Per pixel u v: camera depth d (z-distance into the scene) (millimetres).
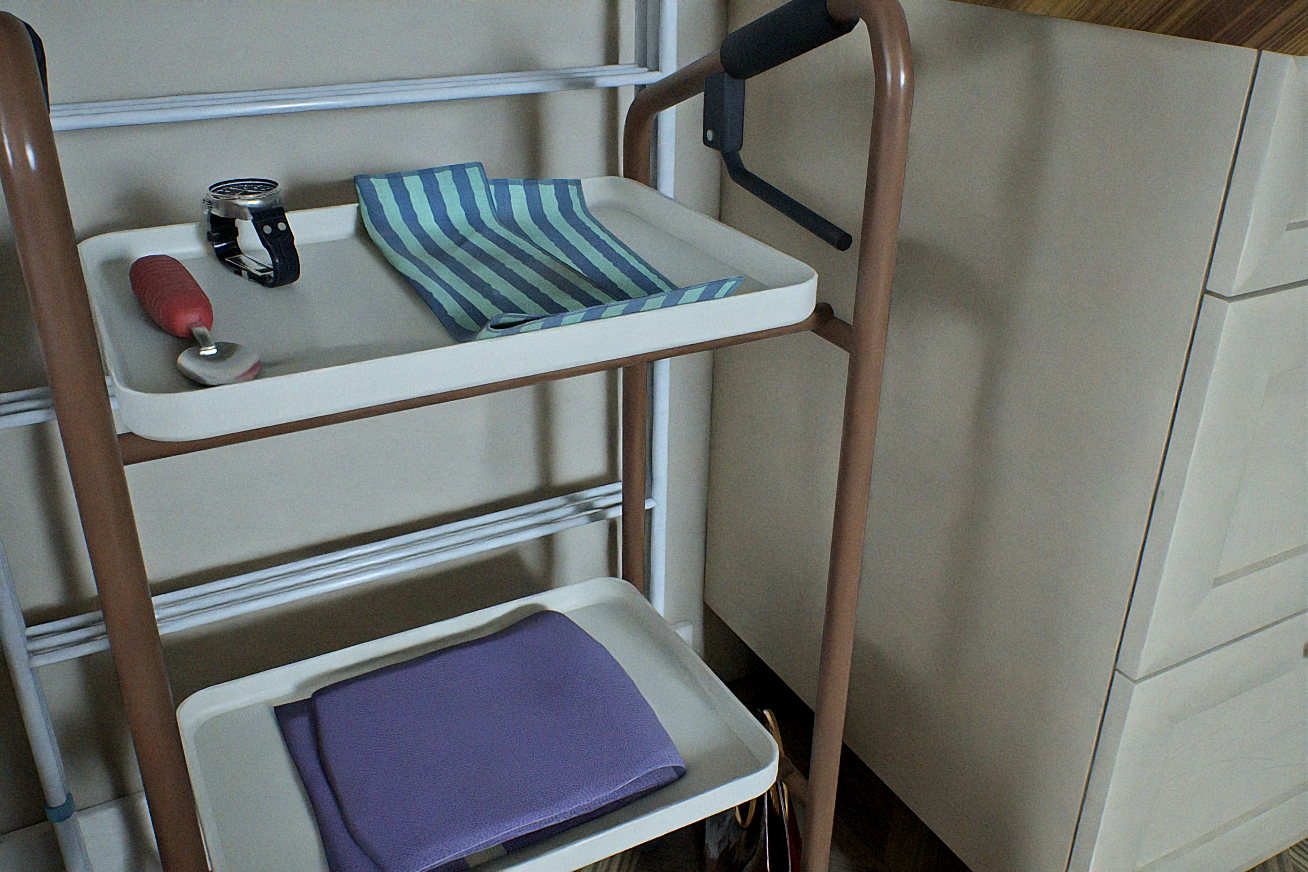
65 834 1000
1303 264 719
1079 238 788
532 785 852
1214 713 917
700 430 1300
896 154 657
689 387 1268
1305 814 1069
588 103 1078
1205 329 717
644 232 862
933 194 906
